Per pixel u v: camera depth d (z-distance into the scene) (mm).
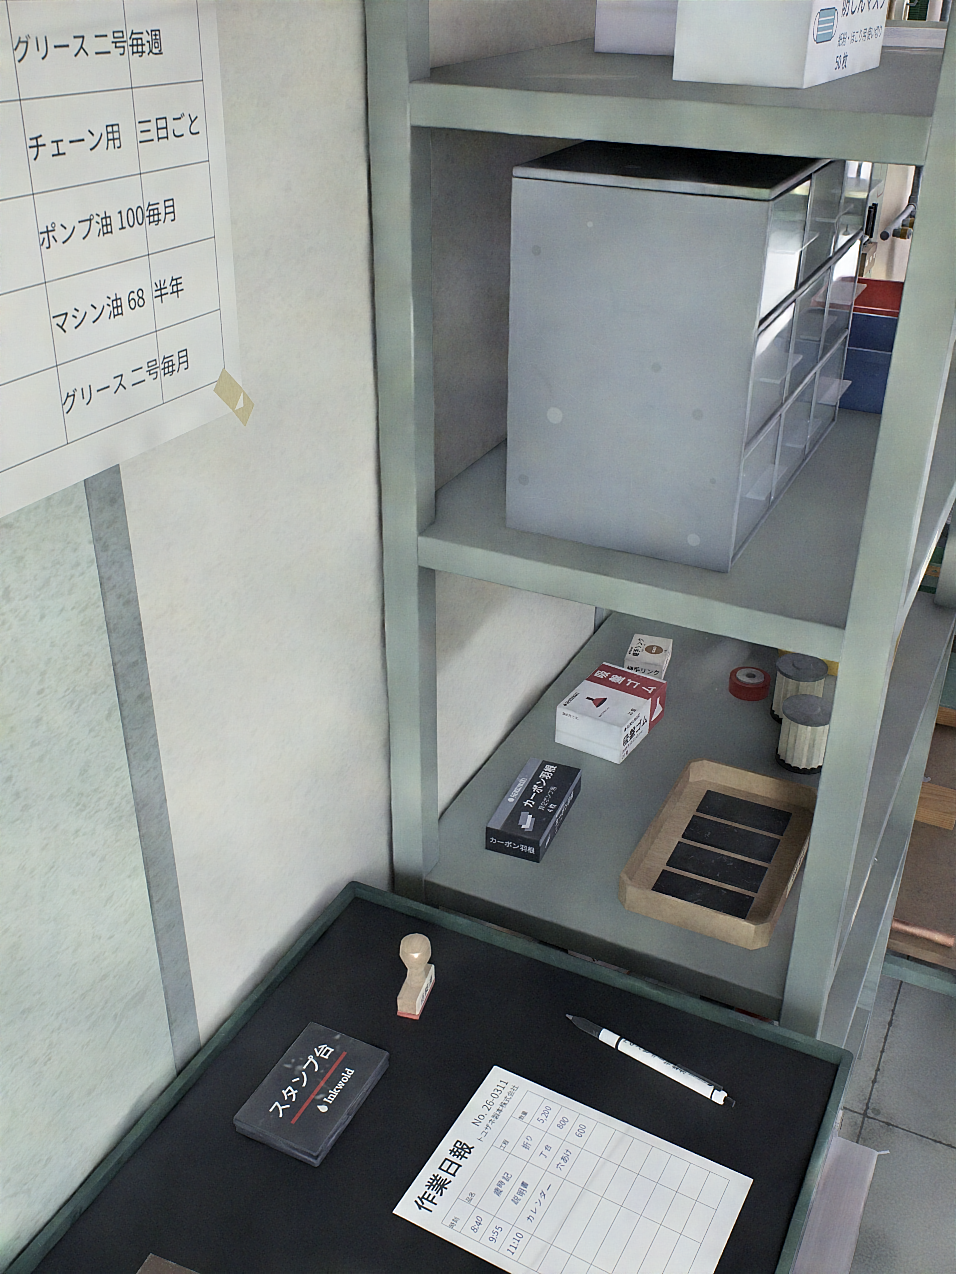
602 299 976
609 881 1277
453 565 1090
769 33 891
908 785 1948
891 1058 2235
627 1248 859
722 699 1577
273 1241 862
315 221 919
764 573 1034
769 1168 915
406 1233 868
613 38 1120
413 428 1044
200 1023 1024
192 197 788
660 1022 1035
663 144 857
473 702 1401
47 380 711
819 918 1081
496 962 1093
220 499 890
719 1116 955
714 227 914
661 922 1226
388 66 916
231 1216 878
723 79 920
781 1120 952
